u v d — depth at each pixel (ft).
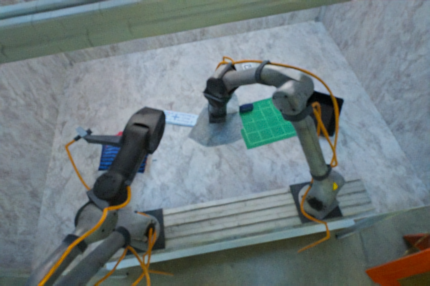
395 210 2.702
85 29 0.433
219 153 3.233
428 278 3.656
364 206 2.624
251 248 5.008
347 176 2.934
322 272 4.695
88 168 3.293
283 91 1.644
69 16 0.397
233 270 4.843
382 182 2.864
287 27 4.326
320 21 4.328
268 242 5.035
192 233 2.643
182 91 3.813
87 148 3.450
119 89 3.948
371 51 3.262
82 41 0.436
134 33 0.438
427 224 4.941
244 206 2.735
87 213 1.725
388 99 3.117
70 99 3.934
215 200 2.932
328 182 2.235
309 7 0.447
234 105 3.382
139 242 2.543
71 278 1.649
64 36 0.435
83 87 4.040
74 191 3.147
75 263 2.723
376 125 3.233
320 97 3.421
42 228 2.948
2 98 2.782
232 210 2.725
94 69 4.228
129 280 4.916
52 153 3.460
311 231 4.367
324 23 4.251
